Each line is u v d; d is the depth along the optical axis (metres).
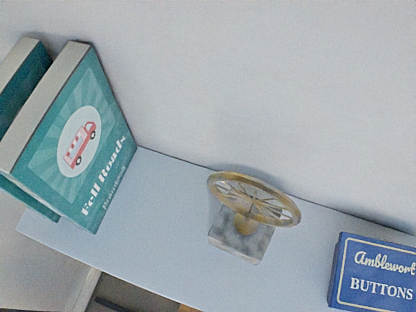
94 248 0.400
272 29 0.203
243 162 0.390
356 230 0.403
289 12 0.186
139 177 0.438
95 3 0.232
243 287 0.379
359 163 0.302
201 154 0.412
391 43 0.176
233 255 0.392
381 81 0.205
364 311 0.332
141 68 0.292
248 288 0.378
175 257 0.395
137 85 0.320
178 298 0.375
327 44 0.197
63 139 0.280
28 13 0.267
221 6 0.200
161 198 0.425
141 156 0.450
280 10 0.187
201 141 0.380
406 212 0.352
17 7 0.262
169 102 0.328
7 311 0.566
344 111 0.247
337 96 0.235
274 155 0.349
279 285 0.379
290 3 0.180
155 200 0.424
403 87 0.201
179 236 0.405
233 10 0.200
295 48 0.210
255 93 0.268
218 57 0.245
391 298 0.335
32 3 0.252
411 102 0.209
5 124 0.274
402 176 0.293
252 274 0.385
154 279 0.384
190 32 0.231
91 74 0.289
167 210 0.419
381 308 0.332
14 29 0.297
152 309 1.654
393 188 0.318
